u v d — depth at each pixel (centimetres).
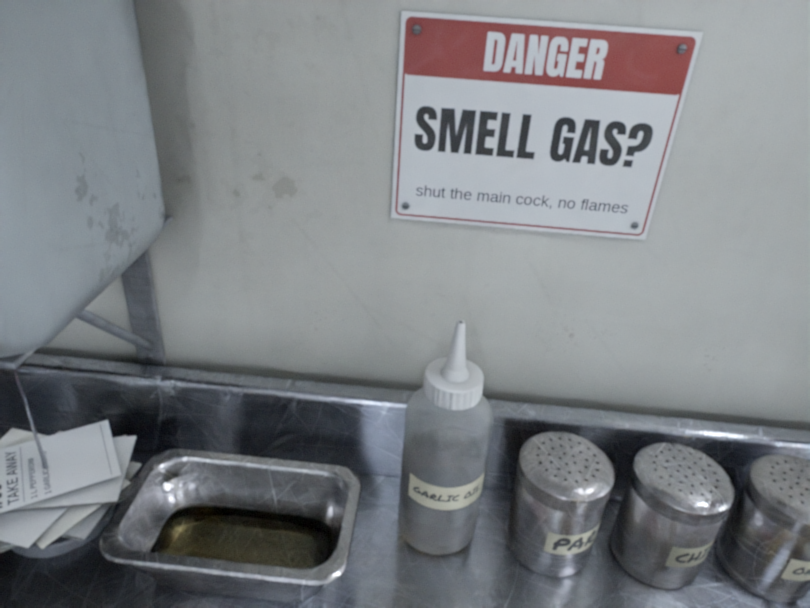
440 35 42.3
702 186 46.1
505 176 46.8
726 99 42.9
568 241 49.2
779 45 41.0
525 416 53.3
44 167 30.9
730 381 54.5
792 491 46.5
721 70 42.0
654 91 42.9
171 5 43.0
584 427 53.2
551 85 43.3
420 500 48.2
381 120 45.7
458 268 51.3
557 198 47.3
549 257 50.1
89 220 35.3
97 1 34.1
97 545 50.1
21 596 46.0
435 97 44.4
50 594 46.2
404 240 50.4
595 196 47.0
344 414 54.8
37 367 55.3
